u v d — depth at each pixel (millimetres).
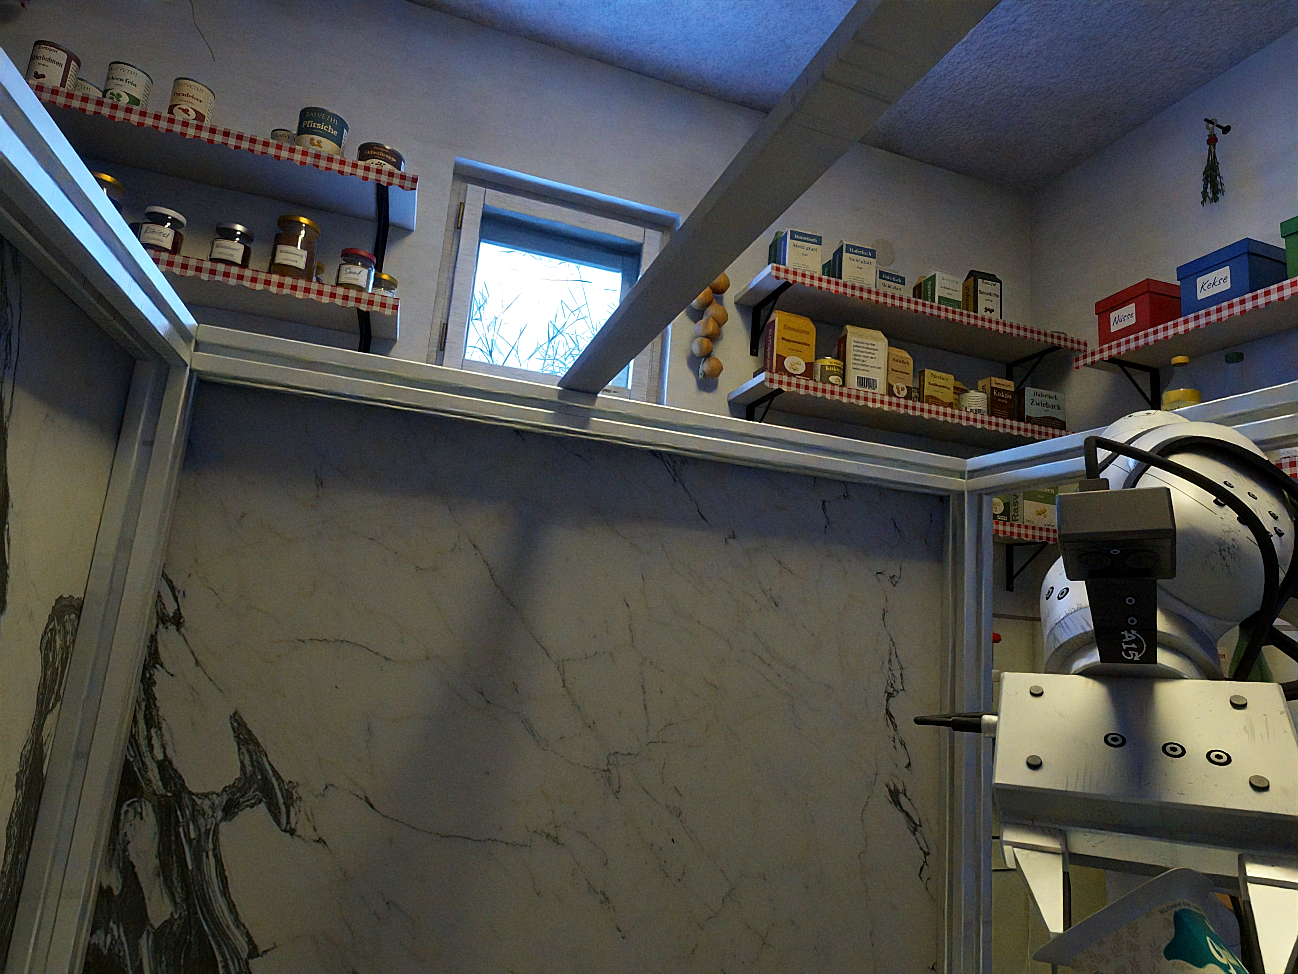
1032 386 2355
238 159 1566
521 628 728
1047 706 354
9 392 438
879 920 806
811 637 828
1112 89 1983
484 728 704
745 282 2085
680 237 442
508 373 1881
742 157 365
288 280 1493
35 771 545
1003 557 2231
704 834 758
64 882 556
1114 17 1760
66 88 1472
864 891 805
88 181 409
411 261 1798
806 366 1920
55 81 1454
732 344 2043
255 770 640
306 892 639
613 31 1930
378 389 679
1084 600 391
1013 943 1440
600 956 709
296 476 683
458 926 673
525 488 749
